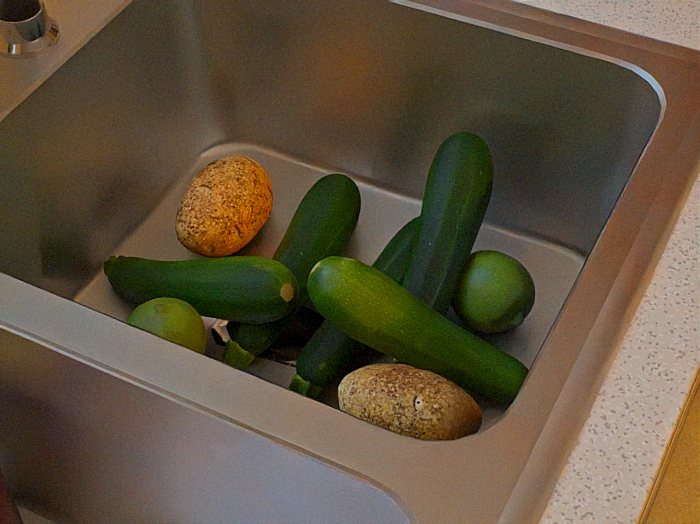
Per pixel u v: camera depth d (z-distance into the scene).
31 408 0.736
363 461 0.616
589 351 0.662
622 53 0.852
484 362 0.847
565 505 0.599
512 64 0.892
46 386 0.708
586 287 0.697
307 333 1.065
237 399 0.646
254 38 0.999
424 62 0.930
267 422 0.635
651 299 0.693
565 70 0.873
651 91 0.834
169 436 0.676
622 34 0.865
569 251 0.977
